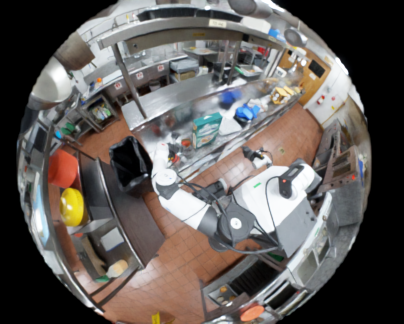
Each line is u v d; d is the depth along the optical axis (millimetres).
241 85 803
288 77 1112
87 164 679
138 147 1003
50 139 322
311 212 248
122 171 965
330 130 1753
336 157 970
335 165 864
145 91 2587
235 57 527
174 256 1289
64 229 1181
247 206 308
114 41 144
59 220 1226
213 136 840
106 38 120
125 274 516
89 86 1467
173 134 602
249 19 284
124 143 1013
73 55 124
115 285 952
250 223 256
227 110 1049
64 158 441
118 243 598
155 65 1633
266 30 303
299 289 265
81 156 636
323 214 684
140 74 1624
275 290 434
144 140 718
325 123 2179
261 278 909
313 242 583
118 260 557
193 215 289
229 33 329
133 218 918
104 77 1564
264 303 378
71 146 555
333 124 1712
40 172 221
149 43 255
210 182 1715
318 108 2189
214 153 1337
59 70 101
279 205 278
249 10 102
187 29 261
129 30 139
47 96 91
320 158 1678
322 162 1653
